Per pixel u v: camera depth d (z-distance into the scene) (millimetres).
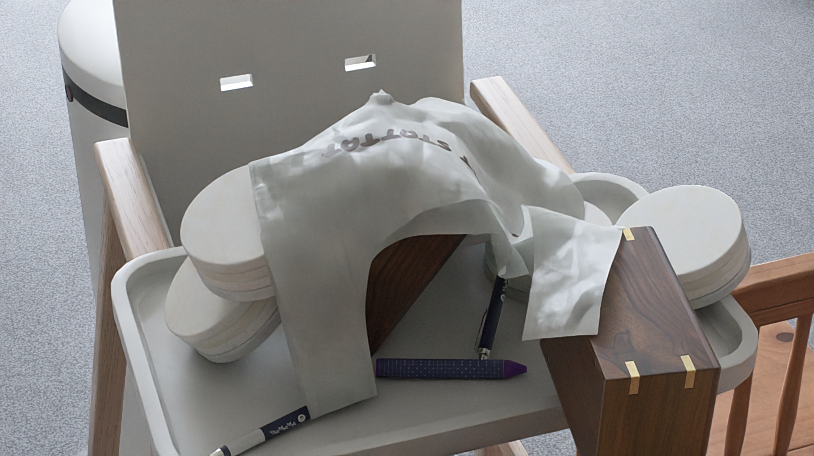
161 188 1499
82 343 2369
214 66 1462
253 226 1101
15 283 2490
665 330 1021
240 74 1474
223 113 1485
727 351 1189
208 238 1107
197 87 1466
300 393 1150
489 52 3102
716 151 2807
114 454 1715
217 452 1086
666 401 1003
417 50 1520
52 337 2380
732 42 3136
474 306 1234
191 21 1437
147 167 1485
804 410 1797
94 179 1737
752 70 3044
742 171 2754
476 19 3214
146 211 1354
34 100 2951
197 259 1095
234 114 1489
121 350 1581
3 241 2583
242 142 1504
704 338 1015
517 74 3031
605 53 3099
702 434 1026
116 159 1421
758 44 3129
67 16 1742
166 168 1491
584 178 1345
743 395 1636
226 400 1144
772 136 2848
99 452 1703
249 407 1137
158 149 1481
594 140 2837
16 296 2463
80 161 1757
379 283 1143
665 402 1003
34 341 2373
